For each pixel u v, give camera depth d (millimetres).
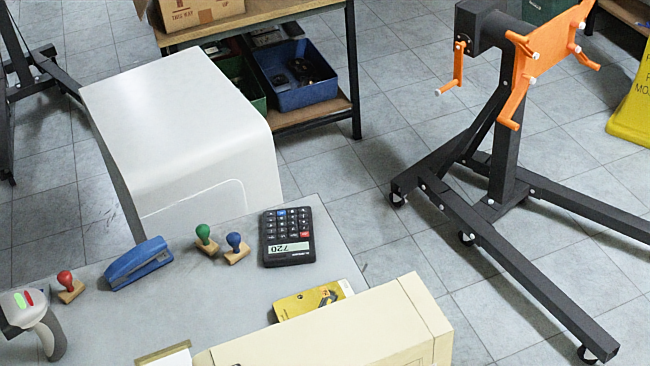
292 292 1160
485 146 2801
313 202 1337
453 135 2878
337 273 1186
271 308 1136
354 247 2419
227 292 1172
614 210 2239
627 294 2128
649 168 2596
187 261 1239
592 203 2276
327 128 2997
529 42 1651
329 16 3839
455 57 2045
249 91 2925
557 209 2471
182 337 1102
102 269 1239
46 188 2835
